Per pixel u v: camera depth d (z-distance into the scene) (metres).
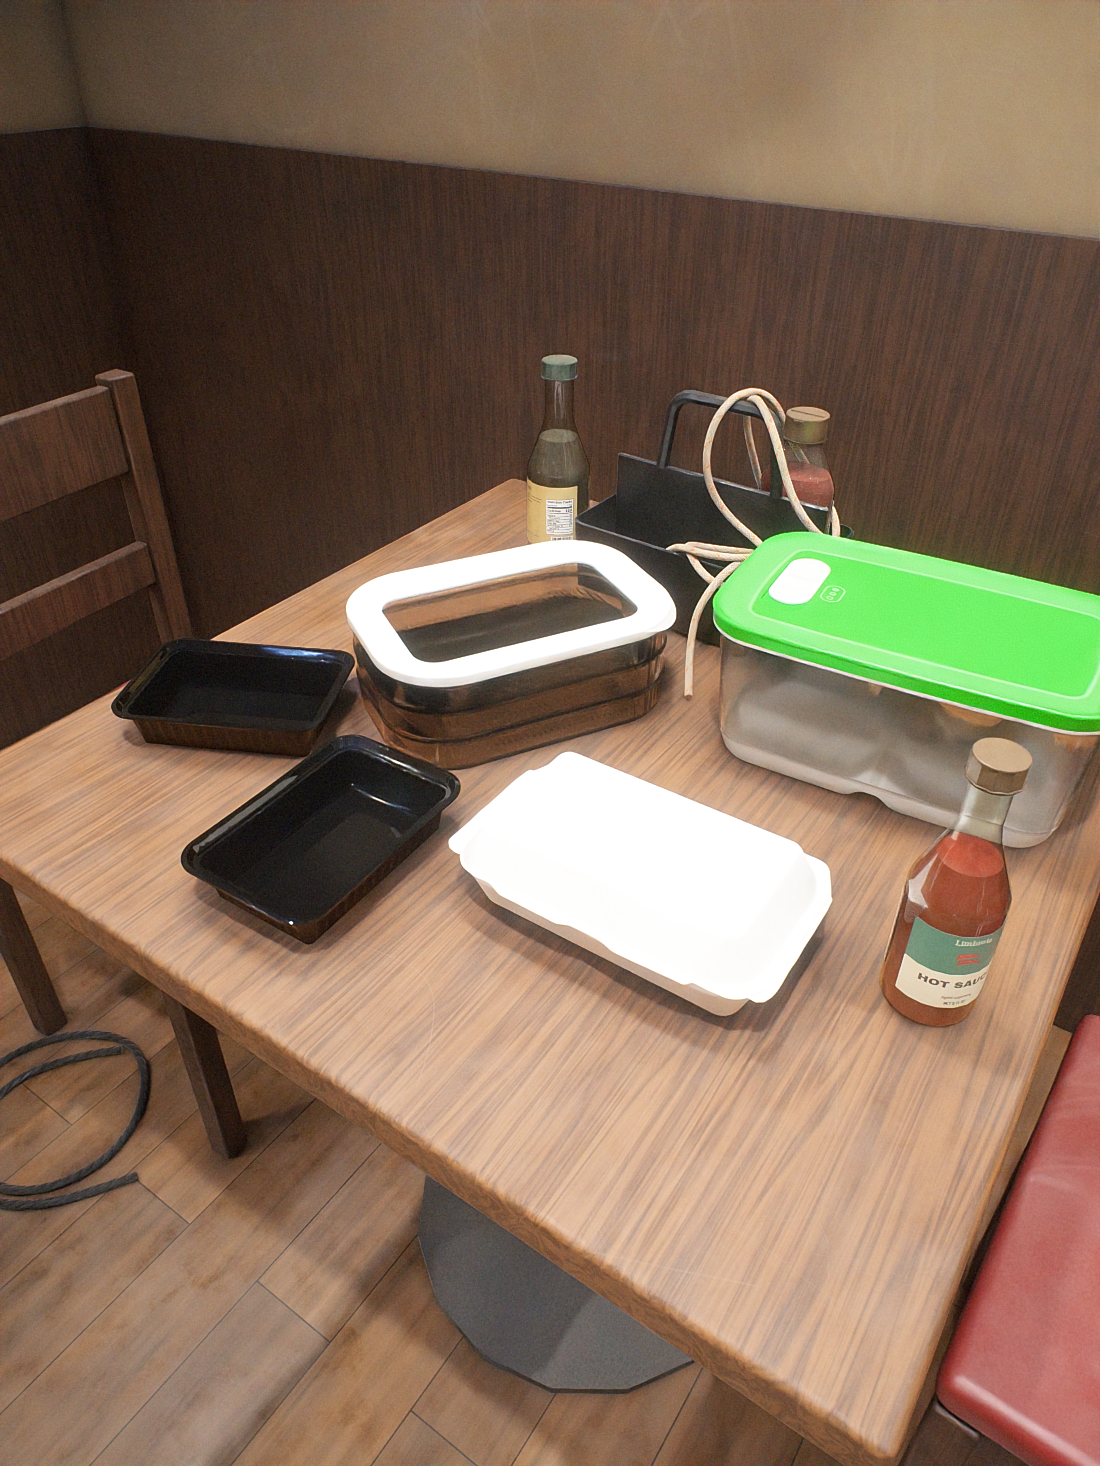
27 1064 1.467
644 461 0.991
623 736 0.846
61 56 1.743
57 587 1.292
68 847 0.733
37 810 0.765
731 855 0.632
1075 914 0.686
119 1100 1.421
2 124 1.703
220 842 0.690
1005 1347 0.724
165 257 1.841
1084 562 1.195
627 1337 1.161
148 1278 1.226
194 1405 1.117
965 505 1.242
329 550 1.972
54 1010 1.494
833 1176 0.534
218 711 0.869
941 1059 0.593
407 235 1.519
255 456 1.964
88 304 1.909
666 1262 0.498
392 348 1.639
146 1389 1.130
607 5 1.217
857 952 0.658
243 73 1.568
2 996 1.565
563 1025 0.610
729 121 1.201
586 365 1.450
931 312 1.160
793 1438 1.096
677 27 1.184
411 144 1.459
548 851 0.634
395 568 1.086
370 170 1.501
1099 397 1.105
